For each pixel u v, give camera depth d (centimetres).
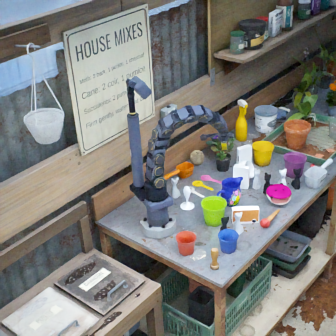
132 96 227.1
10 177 230.2
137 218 263.6
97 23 226.2
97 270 248.1
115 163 264.8
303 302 328.4
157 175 236.7
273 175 291.2
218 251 226.1
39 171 228.1
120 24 236.7
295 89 354.6
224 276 226.2
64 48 217.7
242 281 300.9
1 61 197.8
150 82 264.4
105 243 269.0
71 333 217.1
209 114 226.5
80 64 225.8
